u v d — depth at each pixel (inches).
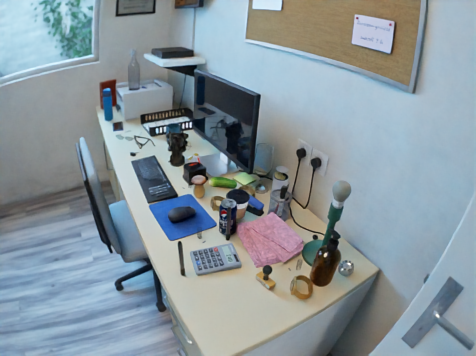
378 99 32.39
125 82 81.25
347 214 41.06
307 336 34.29
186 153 60.79
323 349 44.71
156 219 41.93
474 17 18.26
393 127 31.52
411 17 24.54
